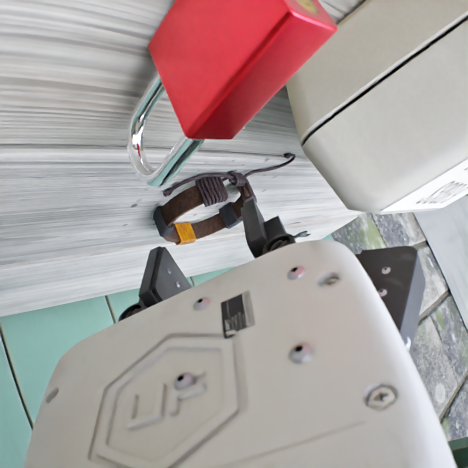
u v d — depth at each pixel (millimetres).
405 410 58
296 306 89
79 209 207
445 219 1176
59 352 347
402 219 1161
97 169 179
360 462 53
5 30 90
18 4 84
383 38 128
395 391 62
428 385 848
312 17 83
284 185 311
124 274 358
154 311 115
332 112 142
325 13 90
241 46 90
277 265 105
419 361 866
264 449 61
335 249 101
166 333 102
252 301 97
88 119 143
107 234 256
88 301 390
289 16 80
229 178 235
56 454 82
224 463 62
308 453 57
